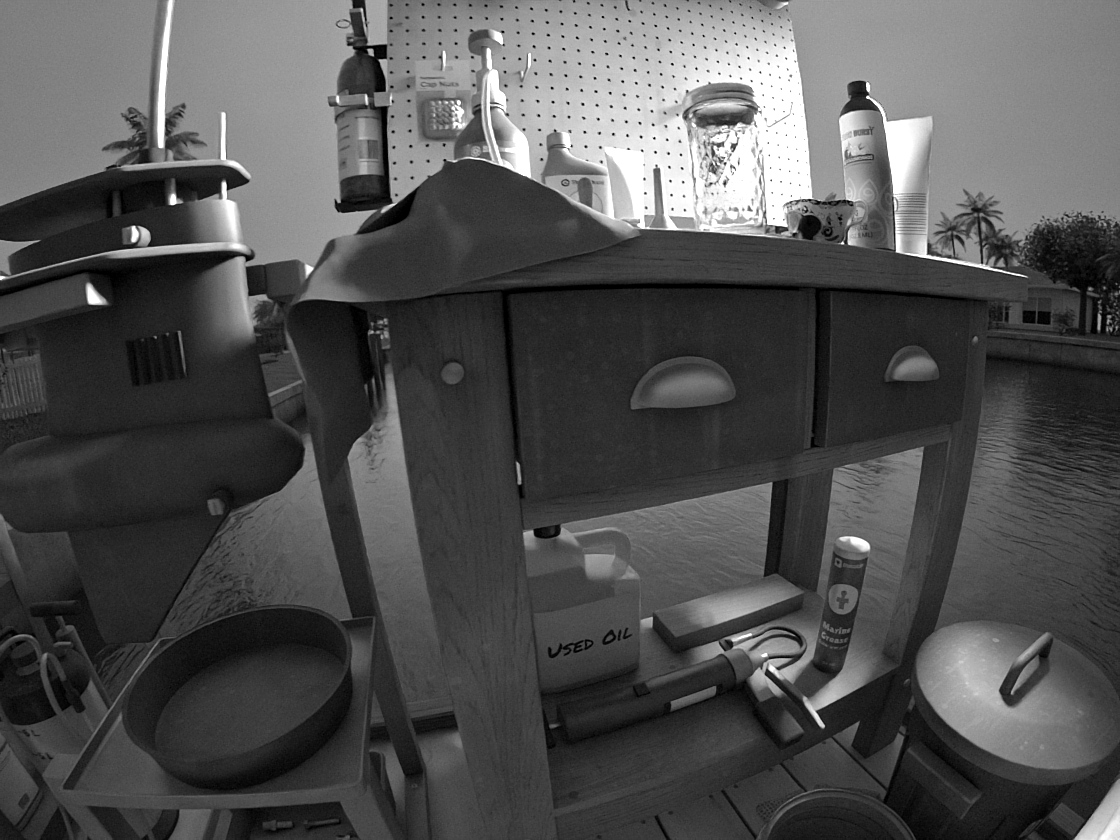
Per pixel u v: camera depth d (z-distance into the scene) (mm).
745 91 325
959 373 509
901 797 492
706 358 395
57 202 295
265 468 418
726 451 422
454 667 414
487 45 464
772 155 788
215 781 353
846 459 496
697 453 414
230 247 370
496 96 471
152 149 334
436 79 578
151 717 424
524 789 477
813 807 512
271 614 609
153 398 384
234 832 572
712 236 336
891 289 419
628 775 543
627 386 381
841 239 426
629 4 652
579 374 368
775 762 617
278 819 656
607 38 659
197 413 401
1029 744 331
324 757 426
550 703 687
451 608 400
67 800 309
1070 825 397
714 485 449
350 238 269
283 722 466
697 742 584
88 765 345
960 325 492
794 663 710
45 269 272
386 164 647
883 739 712
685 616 824
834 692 629
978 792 357
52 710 447
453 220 286
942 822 410
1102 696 338
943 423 517
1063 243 17025
